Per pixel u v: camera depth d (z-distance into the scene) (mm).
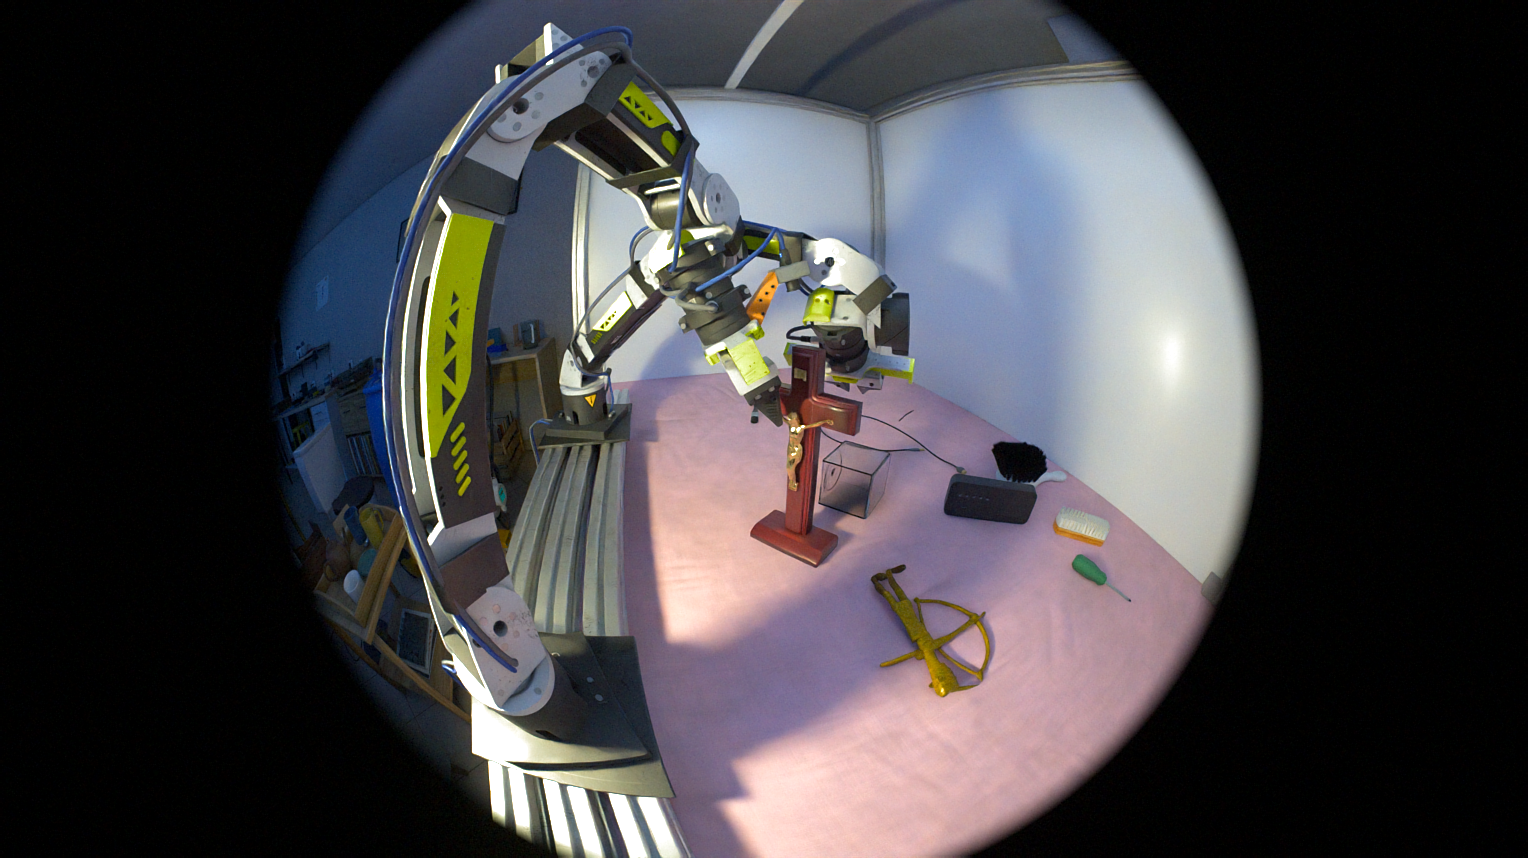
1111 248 349
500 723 94
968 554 409
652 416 856
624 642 250
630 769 114
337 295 745
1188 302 156
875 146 1020
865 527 490
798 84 1697
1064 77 176
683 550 444
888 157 1013
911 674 249
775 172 1014
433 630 484
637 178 246
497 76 74
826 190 1080
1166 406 263
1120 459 401
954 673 234
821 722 210
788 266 361
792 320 1206
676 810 92
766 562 429
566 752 101
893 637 303
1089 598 242
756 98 856
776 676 268
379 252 1011
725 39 1052
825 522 505
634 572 396
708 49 1159
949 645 274
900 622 322
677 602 358
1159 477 271
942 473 615
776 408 374
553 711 115
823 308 410
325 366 801
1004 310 727
